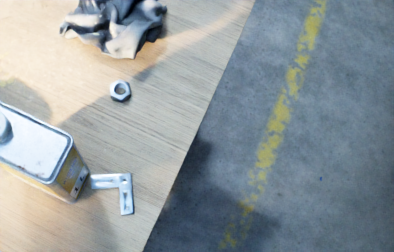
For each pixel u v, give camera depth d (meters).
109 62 0.661
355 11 1.643
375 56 1.582
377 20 1.645
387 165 1.437
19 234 0.560
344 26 1.608
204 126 1.400
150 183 0.608
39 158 0.429
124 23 0.675
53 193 0.522
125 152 0.618
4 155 0.425
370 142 1.457
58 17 0.676
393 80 1.558
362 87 1.527
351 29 1.608
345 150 1.435
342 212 1.361
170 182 0.612
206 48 0.689
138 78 0.658
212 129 1.400
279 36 1.549
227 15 0.715
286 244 1.306
